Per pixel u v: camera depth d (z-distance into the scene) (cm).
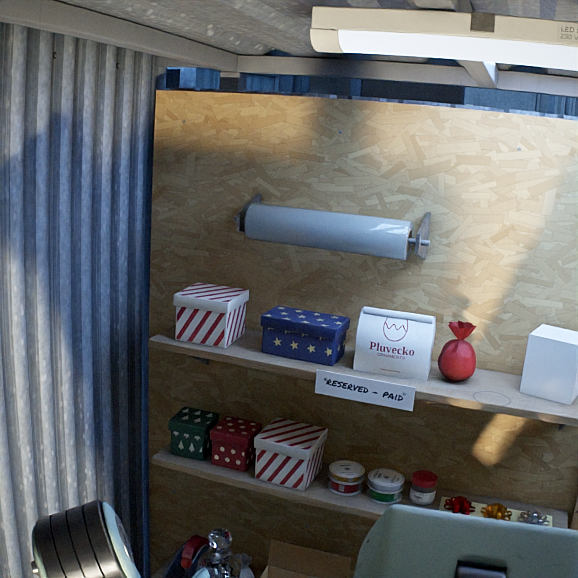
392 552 46.9
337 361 147.8
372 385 137.0
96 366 162.5
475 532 47.2
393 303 152.3
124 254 165.1
